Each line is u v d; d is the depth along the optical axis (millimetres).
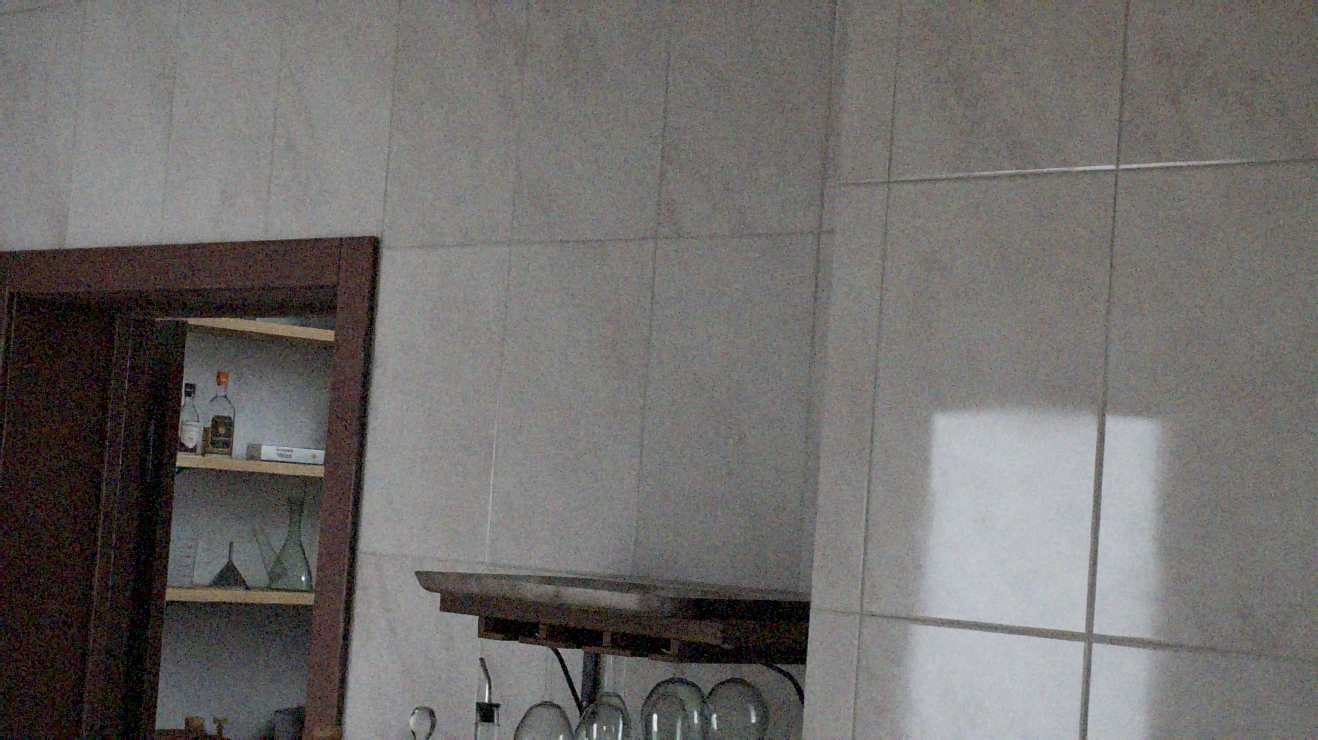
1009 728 2187
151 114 3714
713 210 2895
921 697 2257
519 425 3092
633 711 2912
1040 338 2201
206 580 6387
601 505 2979
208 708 6395
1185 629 2073
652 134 2976
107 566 4039
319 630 3307
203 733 6077
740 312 2851
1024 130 2234
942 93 2302
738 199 2869
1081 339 2171
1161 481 2102
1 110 4012
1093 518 2146
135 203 3722
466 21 3232
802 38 2822
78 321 4010
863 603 2313
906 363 2303
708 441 2867
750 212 2854
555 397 3051
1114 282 2152
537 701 3025
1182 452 2090
